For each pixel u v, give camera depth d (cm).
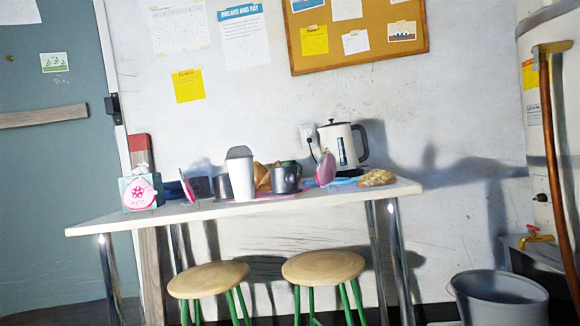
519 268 133.1
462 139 140.0
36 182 161.6
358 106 143.6
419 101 140.9
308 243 149.4
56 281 163.6
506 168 138.9
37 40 157.2
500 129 138.2
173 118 152.5
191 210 95.0
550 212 109.4
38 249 163.5
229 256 153.6
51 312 164.5
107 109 148.0
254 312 153.9
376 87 142.3
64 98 157.7
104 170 157.7
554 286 139.9
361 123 143.8
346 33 141.2
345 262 114.6
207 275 121.3
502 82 137.1
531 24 107.6
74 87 156.8
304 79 145.3
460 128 139.8
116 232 158.9
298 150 147.4
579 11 97.1
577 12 97.4
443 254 143.5
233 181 93.6
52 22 156.0
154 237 147.4
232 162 92.3
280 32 145.2
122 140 154.2
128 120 154.8
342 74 143.4
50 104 158.5
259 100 147.9
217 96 149.8
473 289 130.2
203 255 154.9
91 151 157.8
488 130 138.7
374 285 147.4
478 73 137.8
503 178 139.2
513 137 137.9
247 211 88.6
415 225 144.0
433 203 142.7
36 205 162.3
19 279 165.2
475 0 136.4
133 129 154.8
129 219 95.0
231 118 149.7
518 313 104.7
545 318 106.9
